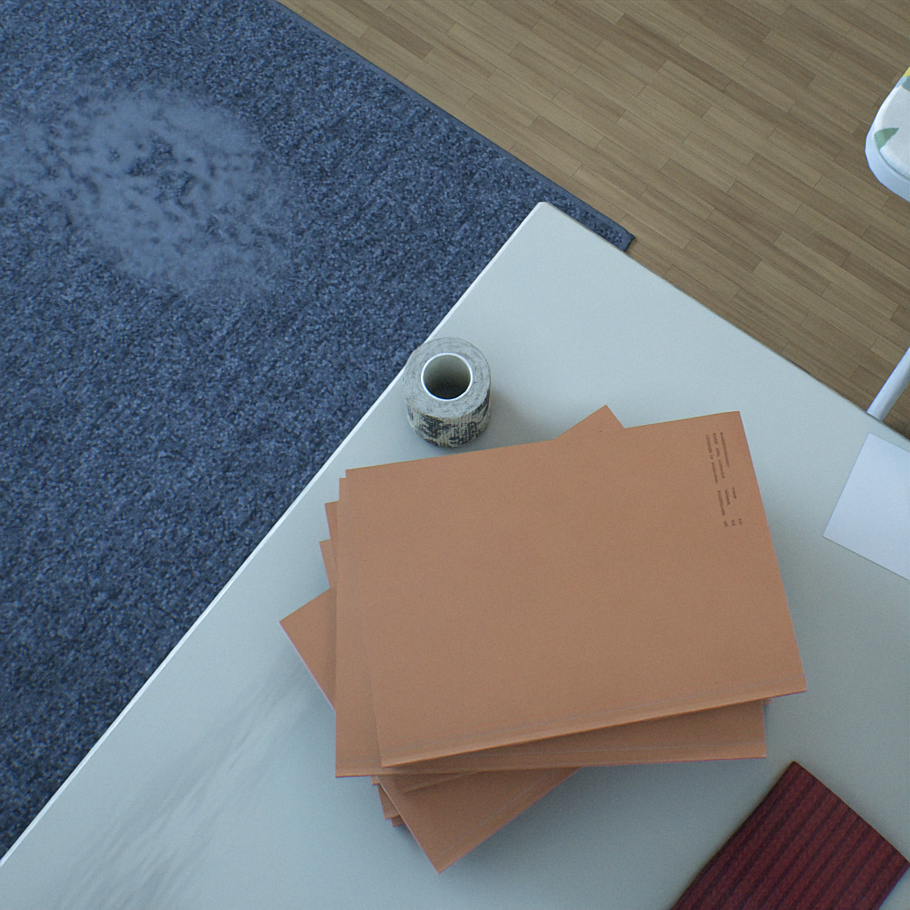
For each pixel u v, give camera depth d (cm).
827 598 85.4
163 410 165.5
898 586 85.9
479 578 76.3
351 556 77.6
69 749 150.3
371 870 78.2
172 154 178.7
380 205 177.4
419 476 78.4
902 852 79.9
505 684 74.0
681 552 77.6
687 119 185.0
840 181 182.5
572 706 73.9
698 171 182.0
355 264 174.0
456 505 77.9
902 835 80.3
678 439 80.3
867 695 83.3
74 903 76.8
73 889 77.1
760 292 175.8
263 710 81.2
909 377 164.1
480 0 190.7
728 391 90.3
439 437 86.3
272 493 162.2
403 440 88.0
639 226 178.5
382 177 178.9
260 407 166.2
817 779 80.3
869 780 81.4
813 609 85.1
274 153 179.5
